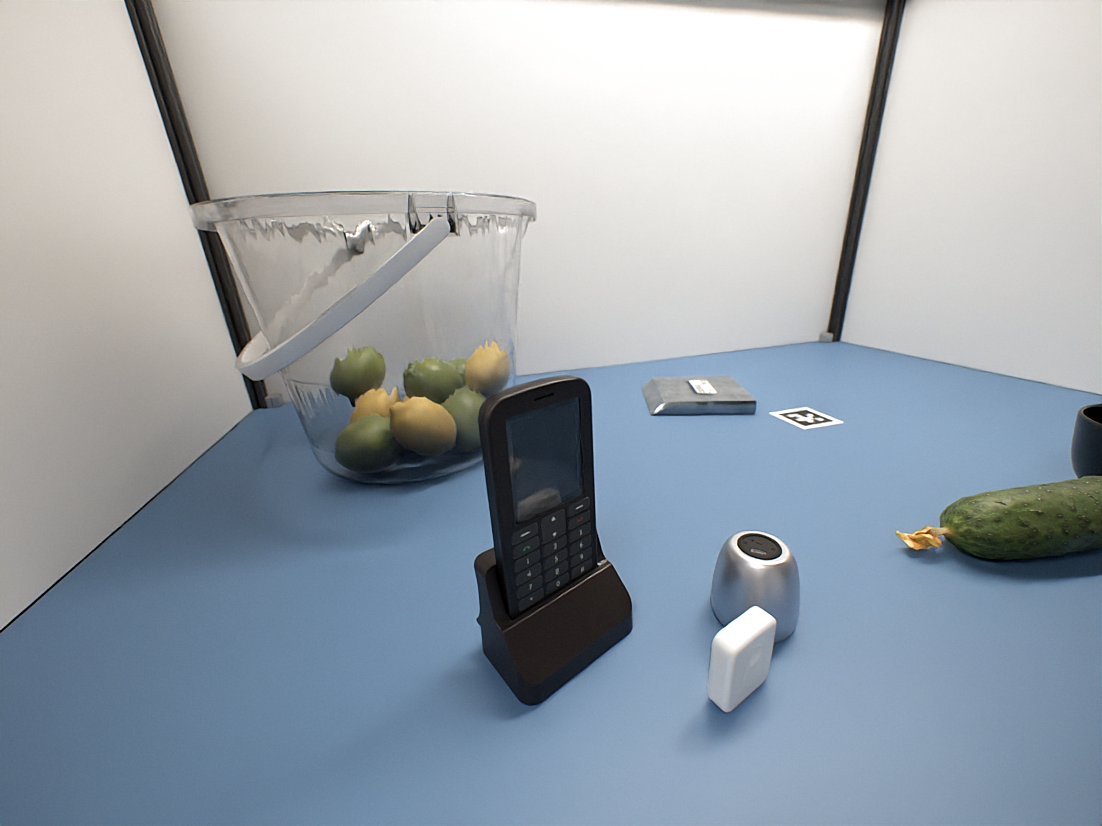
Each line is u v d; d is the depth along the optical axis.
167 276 0.520
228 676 0.249
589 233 0.757
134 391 0.439
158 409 0.471
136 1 0.522
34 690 0.248
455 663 0.250
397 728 0.217
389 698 0.232
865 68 0.790
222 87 0.576
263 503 0.424
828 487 0.405
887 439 0.493
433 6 0.605
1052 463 0.428
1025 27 0.615
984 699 0.219
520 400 0.204
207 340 0.588
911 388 0.647
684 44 0.701
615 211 0.757
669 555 0.327
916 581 0.293
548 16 0.642
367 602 0.297
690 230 0.803
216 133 0.589
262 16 0.565
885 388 0.653
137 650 0.270
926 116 0.741
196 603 0.304
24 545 0.312
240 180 0.612
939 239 0.745
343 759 0.205
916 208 0.773
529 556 0.230
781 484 0.413
